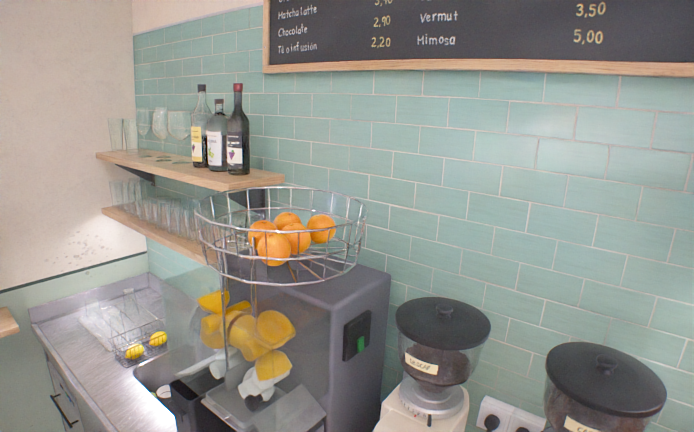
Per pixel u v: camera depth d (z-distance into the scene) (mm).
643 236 759
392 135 1099
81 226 1891
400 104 1066
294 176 1361
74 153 1804
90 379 1432
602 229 809
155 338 1590
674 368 756
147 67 1859
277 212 1447
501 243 961
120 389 1397
